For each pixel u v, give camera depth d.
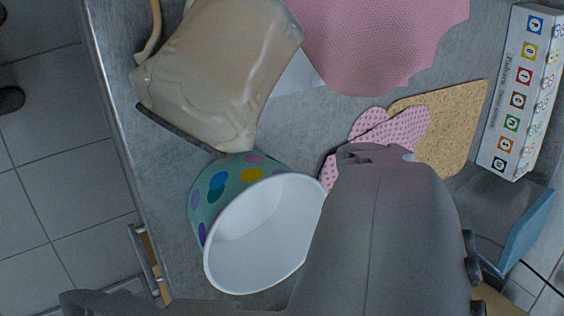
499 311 0.642
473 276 0.079
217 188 0.273
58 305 1.275
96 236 1.247
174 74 0.190
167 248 0.317
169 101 0.186
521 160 0.511
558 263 0.594
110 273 1.346
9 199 1.023
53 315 1.279
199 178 0.297
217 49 0.195
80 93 1.021
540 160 0.567
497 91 0.509
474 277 0.079
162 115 0.196
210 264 0.290
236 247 0.340
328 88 0.337
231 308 0.099
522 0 0.458
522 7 0.434
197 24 0.199
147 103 0.203
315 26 0.296
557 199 0.571
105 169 1.161
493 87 0.507
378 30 0.308
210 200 0.270
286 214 0.350
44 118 0.993
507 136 0.517
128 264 1.373
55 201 1.114
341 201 0.095
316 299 0.072
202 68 0.193
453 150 0.515
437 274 0.070
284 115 0.322
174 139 0.274
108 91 0.234
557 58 0.440
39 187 1.066
